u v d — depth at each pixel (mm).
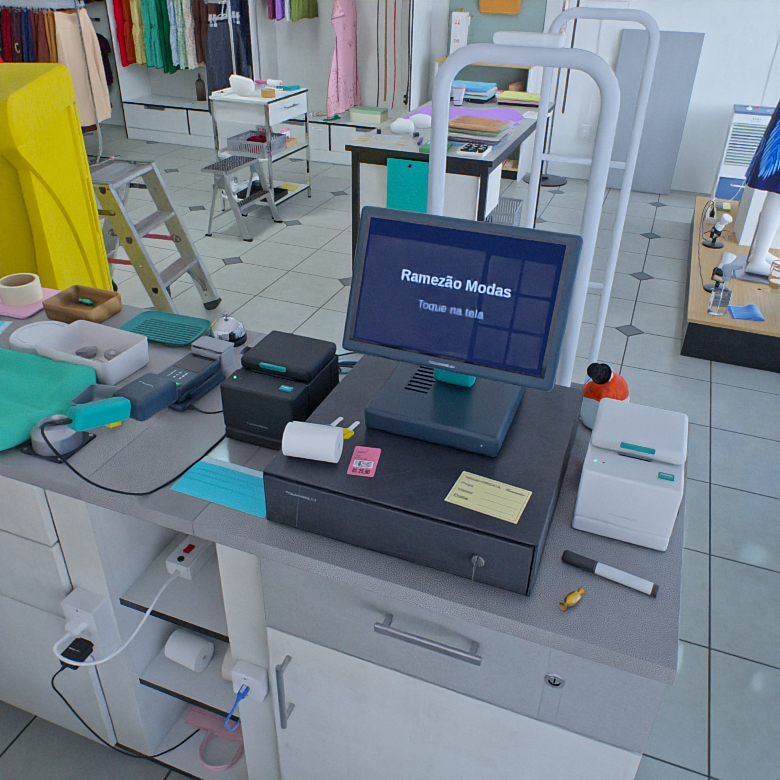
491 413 1128
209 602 1380
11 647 1573
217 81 5060
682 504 1165
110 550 1330
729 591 2228
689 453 2843
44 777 1688
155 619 1523
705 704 1889
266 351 1290
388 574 1021
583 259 1344
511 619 957
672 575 1031
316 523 1064
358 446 1113
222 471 1207
